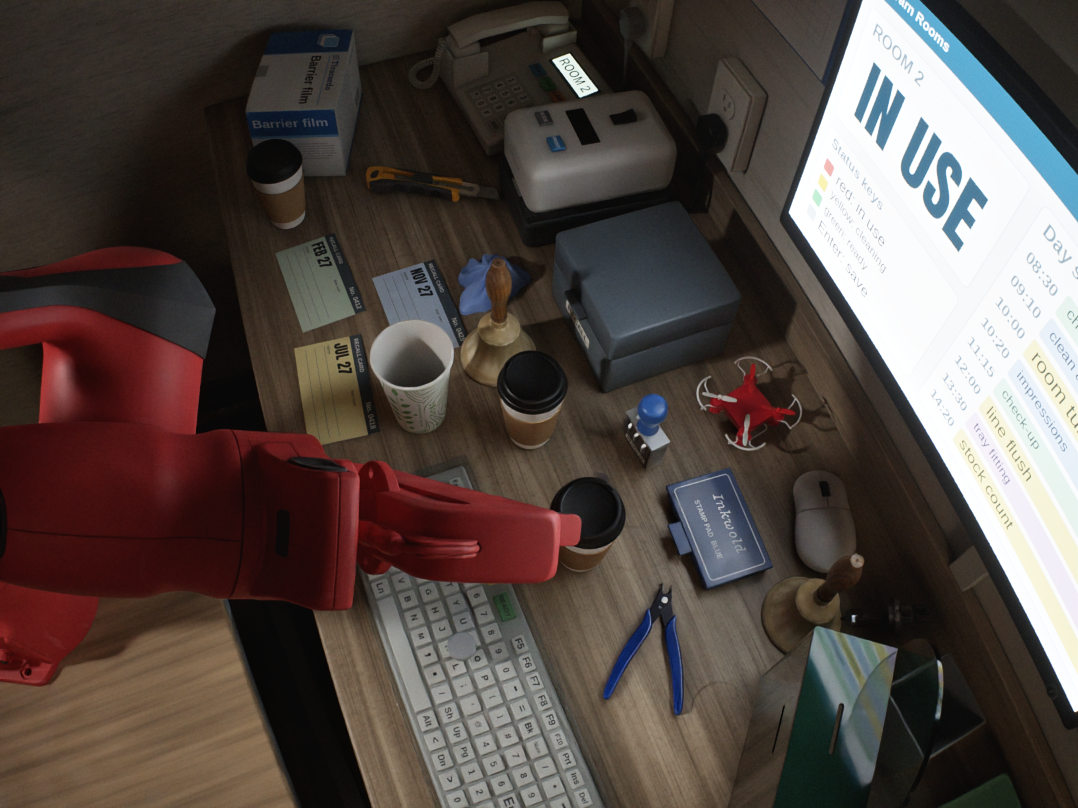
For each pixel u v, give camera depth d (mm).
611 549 865
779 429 938
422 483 527
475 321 994
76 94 1062
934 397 635
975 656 779
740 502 874
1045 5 504
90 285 422
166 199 1287
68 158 1143
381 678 793
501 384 833
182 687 790
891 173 605
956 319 584
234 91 1172
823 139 674
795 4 769
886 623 816
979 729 776
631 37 1078
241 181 1095
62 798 725
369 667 798
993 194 508
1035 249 487
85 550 371
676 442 926
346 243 1045
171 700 783
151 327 445
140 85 1097
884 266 650
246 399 1788
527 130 971
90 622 811
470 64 1136
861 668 645
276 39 1073
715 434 932
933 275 595
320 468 398
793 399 957
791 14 782
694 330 911
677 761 763
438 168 1112
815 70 779
